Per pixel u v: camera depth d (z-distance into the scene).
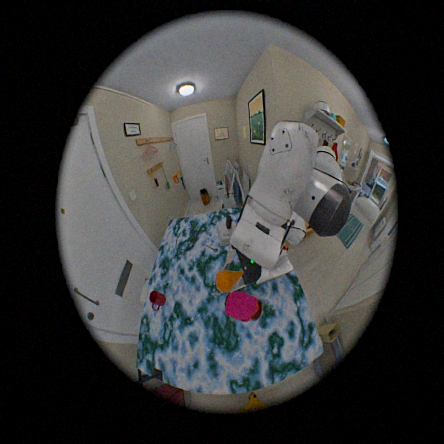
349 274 0.604
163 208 1.333
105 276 0.262
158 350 0.193
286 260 0.568
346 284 0.546
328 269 0.865
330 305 0.514
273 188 0.112
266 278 0.513
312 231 1.465
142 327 0.264
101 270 0.244
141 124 0.711
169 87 0.655
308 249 1.234
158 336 0.259
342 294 0.499
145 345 0.184
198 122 1.707
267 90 0.546
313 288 0.791
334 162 0.145
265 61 0.343
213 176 2.517
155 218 1.097
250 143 1.369
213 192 2.808
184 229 0.942
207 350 0.250
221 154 2.230
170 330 0.307
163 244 0.810
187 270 0.620
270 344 0.240
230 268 0.615
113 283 0.311
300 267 1.073
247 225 0.113
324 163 0.174
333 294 0.585
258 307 0.394
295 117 0.605
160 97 0.771
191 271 0.614
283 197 0.109
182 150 2.003
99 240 0.285
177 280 0.560
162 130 1.259
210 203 2.606
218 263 0.652
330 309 0.480
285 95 0.486
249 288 0.499
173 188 1.755
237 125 1.814
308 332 0.209
